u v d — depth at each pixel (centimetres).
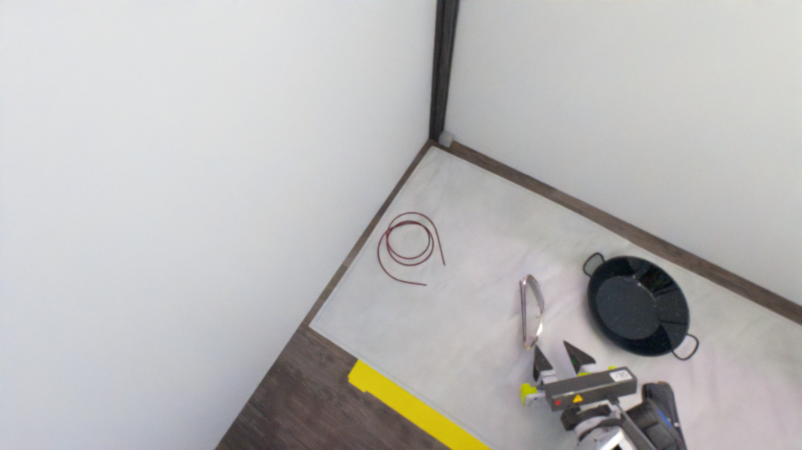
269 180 40.3
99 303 27.9
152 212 28.4
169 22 22.6
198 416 51.6
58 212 22.1
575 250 76.2
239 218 38.7
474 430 62.8
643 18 44.7
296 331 70.8
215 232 36.3
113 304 29.1
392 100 59.5
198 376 46.4
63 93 19.4
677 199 65.6
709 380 65.0
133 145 24.4
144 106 23.8
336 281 74.9
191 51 24.9
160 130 25.7
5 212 19.6
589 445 41.7
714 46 43.0
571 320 70.2
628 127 59.0
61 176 21.3
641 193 69.4
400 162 79.1
